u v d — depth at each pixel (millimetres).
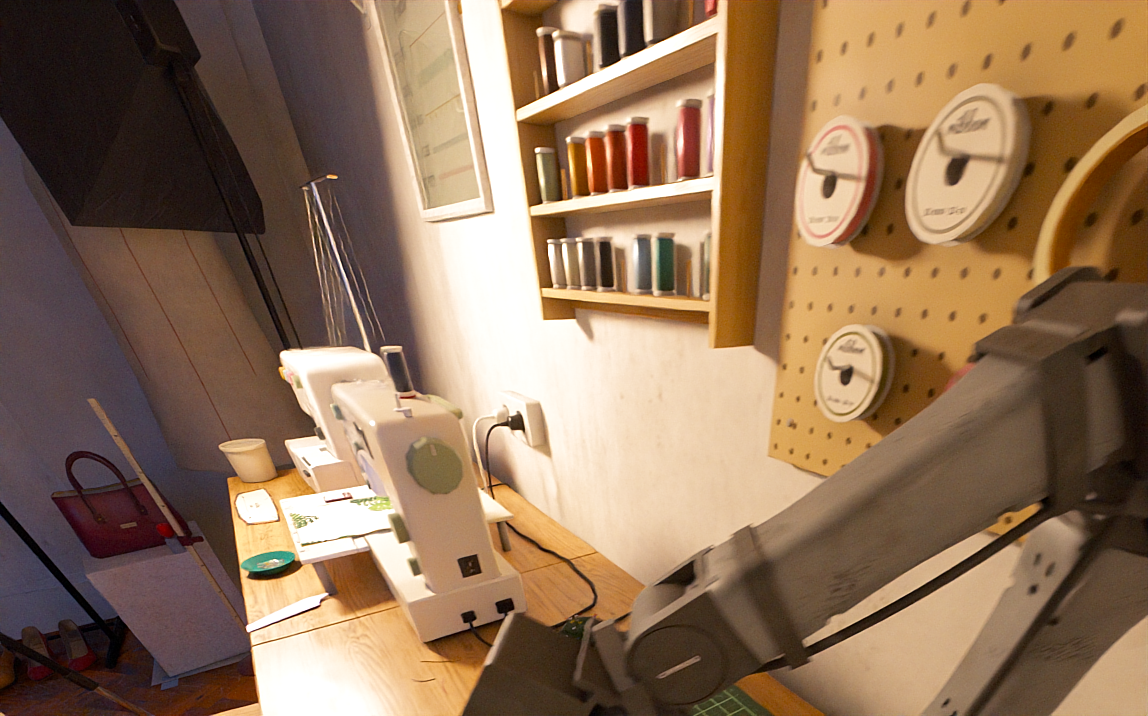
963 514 222
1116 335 179
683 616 259
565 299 818
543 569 973
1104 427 197
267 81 1764
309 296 2065
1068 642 268
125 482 1699
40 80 1117
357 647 772
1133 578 239
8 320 1699
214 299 1561
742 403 621
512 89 660
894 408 455
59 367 1809
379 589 910
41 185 1344
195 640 1933
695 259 595
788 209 482
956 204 338
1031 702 295
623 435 862
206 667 1985
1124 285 187
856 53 377
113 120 1154
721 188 468
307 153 1830
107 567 1698
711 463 708
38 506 1976
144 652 2061
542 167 694
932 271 391
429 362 1601
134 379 1921
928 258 390
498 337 1116
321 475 1159
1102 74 288
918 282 402
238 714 1098
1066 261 316
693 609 257
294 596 889
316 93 1488
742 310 542
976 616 486
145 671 1966
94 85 1126
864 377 435
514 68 651
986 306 372
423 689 696
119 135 1169
